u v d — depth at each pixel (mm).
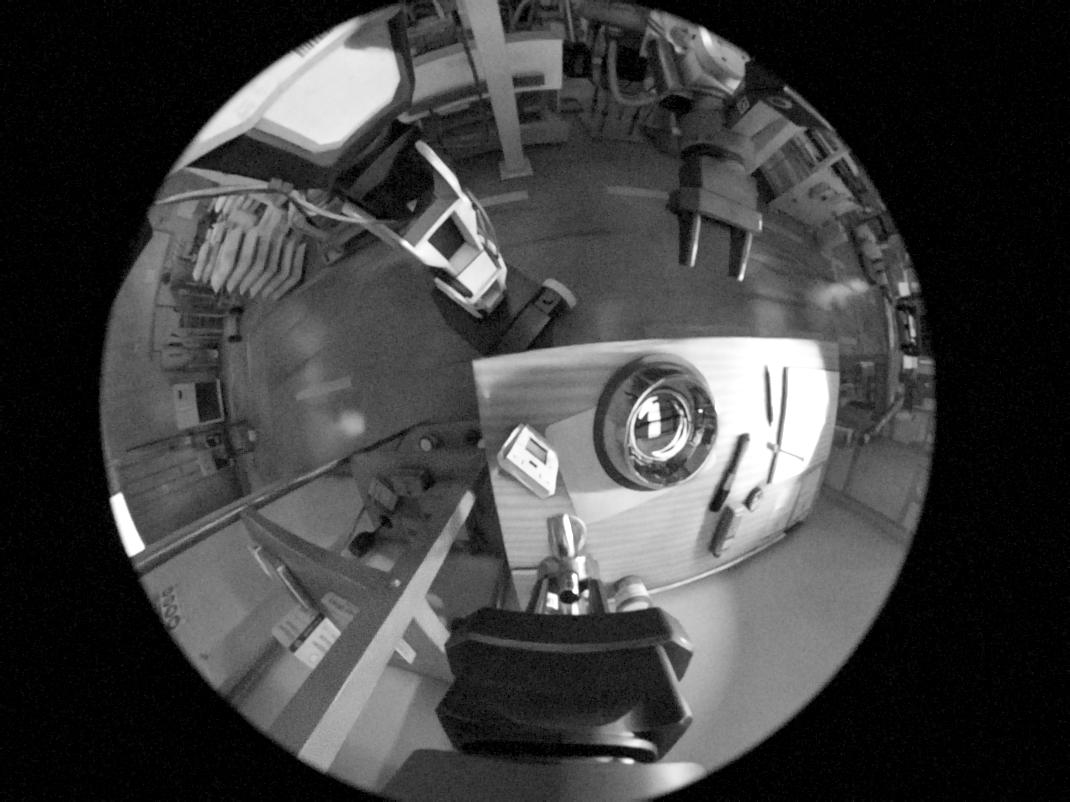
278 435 1626
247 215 926
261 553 211
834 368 224
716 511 328
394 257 1194
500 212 1080
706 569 362
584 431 343
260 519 228
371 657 83
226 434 1356
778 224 710
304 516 860
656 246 1002
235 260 588
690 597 343
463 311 1037
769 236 777
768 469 307
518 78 385
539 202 1042
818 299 740
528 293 989
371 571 186
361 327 1295
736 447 315
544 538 387
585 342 1156
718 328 1025
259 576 339
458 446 1157
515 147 778
